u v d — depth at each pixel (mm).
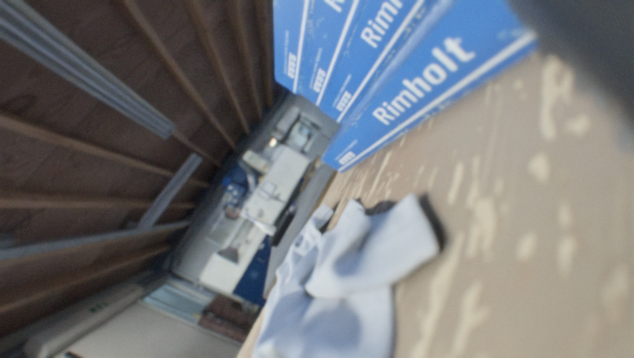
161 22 1325
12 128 788
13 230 1097
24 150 972
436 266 86
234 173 3284
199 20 1486
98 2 928
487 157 92
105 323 1983
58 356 1434
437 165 126
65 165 1246
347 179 336
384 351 81
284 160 2884
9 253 962
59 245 1275
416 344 74
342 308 123
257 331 315
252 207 2650
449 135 132
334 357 85
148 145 1901
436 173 123
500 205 74
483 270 67
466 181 97
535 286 51
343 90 324
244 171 3334
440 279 81
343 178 369
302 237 314
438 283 80
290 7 231
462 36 106
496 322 55
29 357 1282
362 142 262
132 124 1598
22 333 1421
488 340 54
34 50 694
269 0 2303
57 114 1048
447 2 99
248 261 2535
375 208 176
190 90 1825
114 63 1199
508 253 62
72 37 915
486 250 70
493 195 79
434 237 96
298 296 180
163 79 1635
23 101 862
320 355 87
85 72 938
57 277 1586
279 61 336
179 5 1367
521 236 61
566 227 51
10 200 915
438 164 126
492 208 76
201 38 1707
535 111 79
